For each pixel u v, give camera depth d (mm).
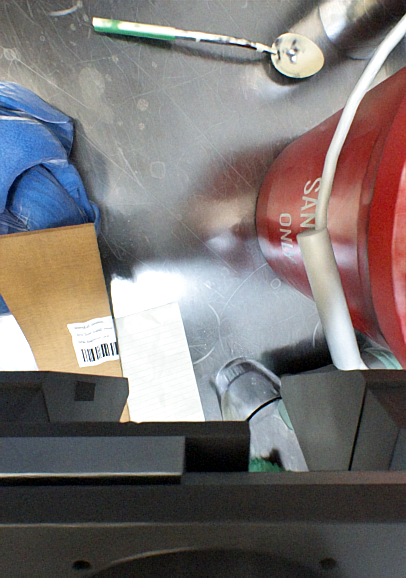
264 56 266
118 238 263
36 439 59
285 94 278
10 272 194
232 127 271
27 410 72
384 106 143
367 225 138
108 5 227
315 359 352
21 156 177
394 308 126
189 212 276
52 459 55
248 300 311
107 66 235
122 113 244
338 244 162
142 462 54
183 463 55
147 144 254
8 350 257
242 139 276
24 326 228
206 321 303
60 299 226
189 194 272
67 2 219
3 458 55
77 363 266
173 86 250
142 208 263
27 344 260
